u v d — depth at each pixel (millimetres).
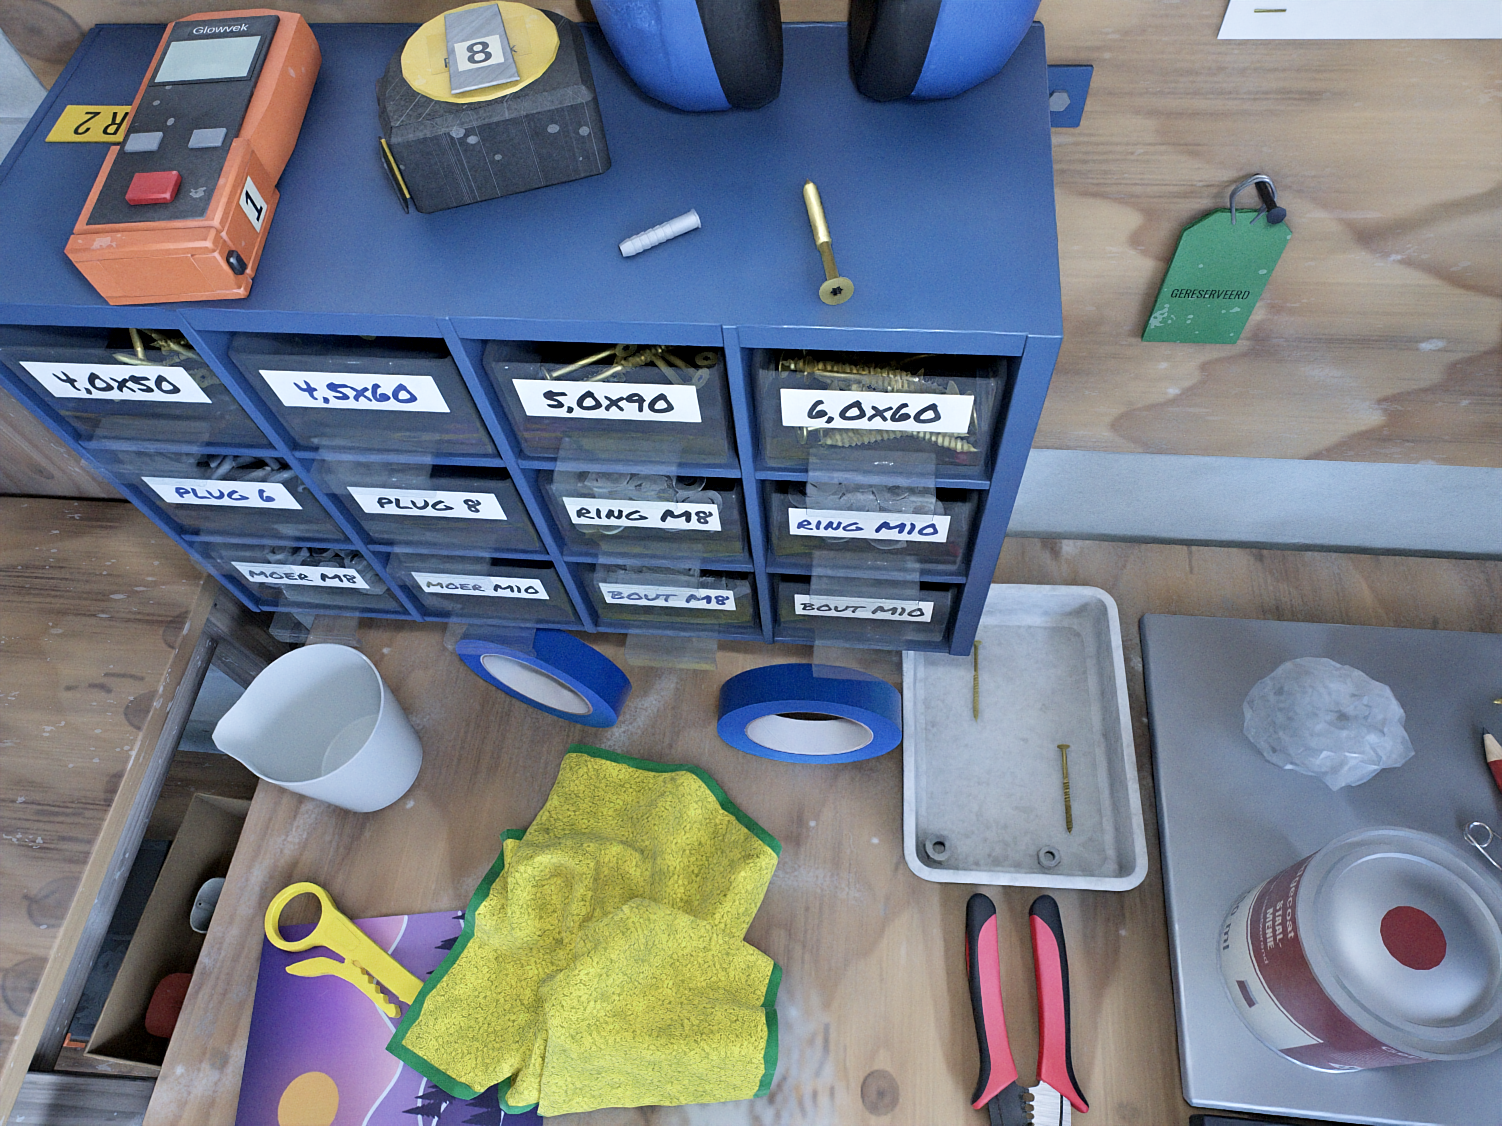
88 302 370
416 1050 612
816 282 351
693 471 425
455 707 737
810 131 389
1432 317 533
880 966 633
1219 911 596
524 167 370
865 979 630
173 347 448
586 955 574
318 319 363
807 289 350
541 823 660
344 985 647
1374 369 571
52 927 679
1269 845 612
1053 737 693
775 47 369
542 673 719
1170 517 754
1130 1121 583
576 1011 562
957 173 372
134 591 804
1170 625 685
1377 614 724
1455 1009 462
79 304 370
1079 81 432
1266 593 738
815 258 356
